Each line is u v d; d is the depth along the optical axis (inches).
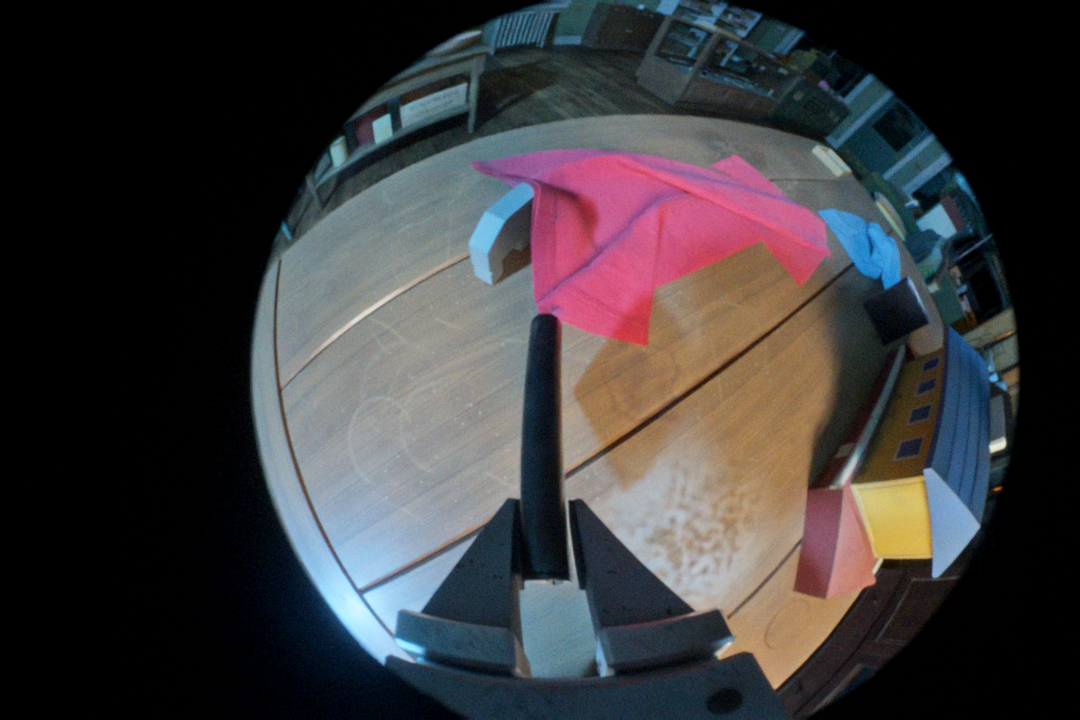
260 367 4.68
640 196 12.08
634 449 9.15
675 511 8.98
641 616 2.24
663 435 9.55
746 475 10.06
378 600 4.94
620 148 13.01
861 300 16.22
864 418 12.01
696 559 8.71
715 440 10.05
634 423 9.39
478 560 2.58
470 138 46.12
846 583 7.98
